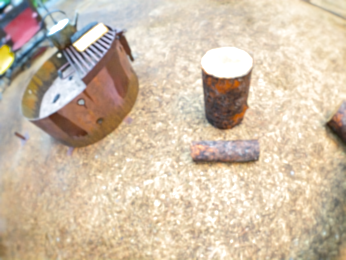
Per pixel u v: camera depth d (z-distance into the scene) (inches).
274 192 25.58
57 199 32.65
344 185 21.89
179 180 30.47
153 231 26.42
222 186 28.32
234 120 31.11
